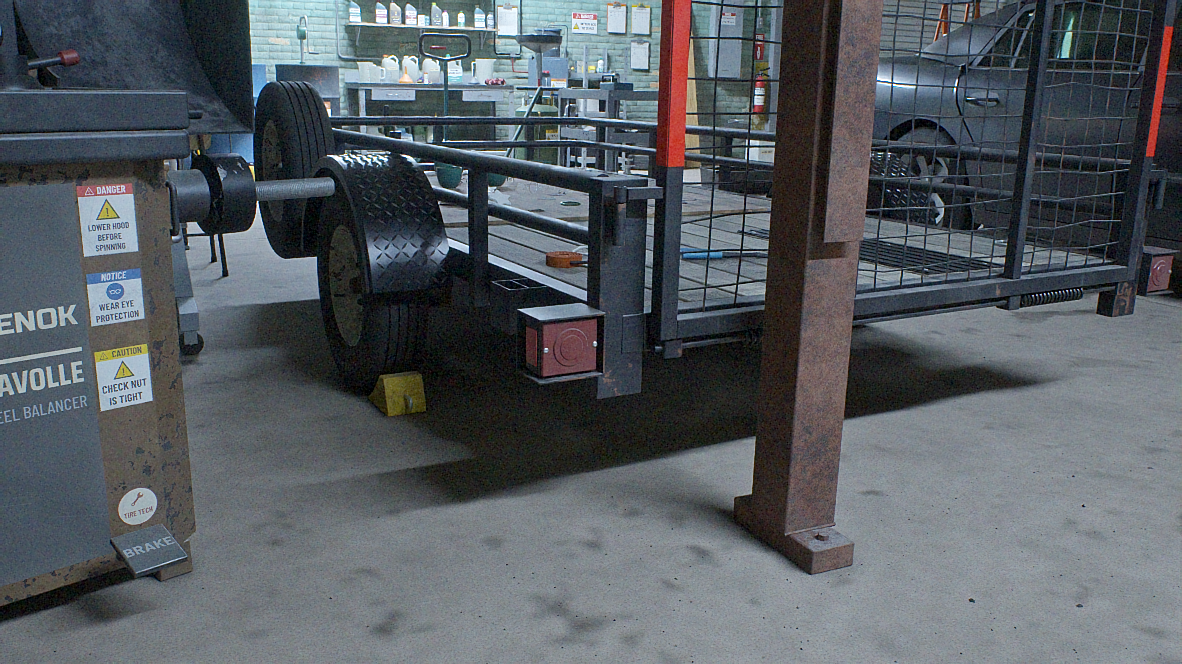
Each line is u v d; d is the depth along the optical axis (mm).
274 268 4663
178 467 1712
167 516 1686
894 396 2890
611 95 6433
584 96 6774
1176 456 2444
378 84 9170
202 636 1565
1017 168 2262
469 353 3258
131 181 1535
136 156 1491
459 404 2737
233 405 2686
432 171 4748
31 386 1484
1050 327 3799
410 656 1525
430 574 1784
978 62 5141
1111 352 3443
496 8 10113
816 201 1704
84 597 1672
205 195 1820
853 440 2517
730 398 2841
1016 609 1699
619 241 1742
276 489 2139
